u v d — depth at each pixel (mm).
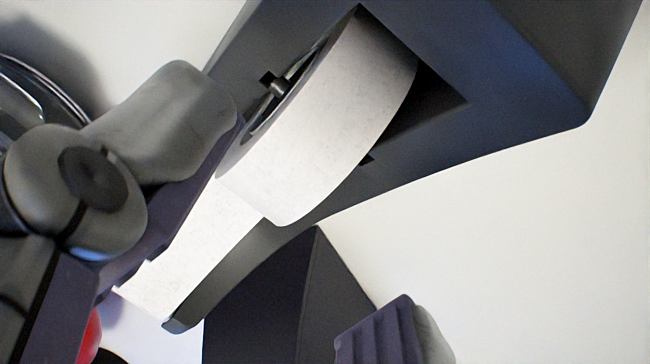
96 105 232
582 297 215
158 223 54
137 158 55
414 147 128
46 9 206
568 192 186
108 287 57
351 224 230
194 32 191
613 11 100
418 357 84
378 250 236
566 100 92
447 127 116
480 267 222
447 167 128
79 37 210
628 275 201
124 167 52
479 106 105
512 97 99
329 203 168
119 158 54
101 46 209
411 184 205
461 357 267
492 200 198
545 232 200
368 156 146
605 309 216
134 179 53
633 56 150
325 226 236
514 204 196
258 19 120
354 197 159
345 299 246
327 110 121
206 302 190
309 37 116
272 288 236
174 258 176
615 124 164
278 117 121
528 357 251
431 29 96
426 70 141
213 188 163
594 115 165
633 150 168
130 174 52
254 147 124
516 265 215
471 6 87
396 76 128
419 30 97
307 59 148
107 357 398
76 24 206
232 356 236
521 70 92
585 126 168
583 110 92
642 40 146
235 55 134
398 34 101
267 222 185
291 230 185
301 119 121
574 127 96
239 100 148
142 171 54
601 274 205
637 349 225
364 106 123
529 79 93
